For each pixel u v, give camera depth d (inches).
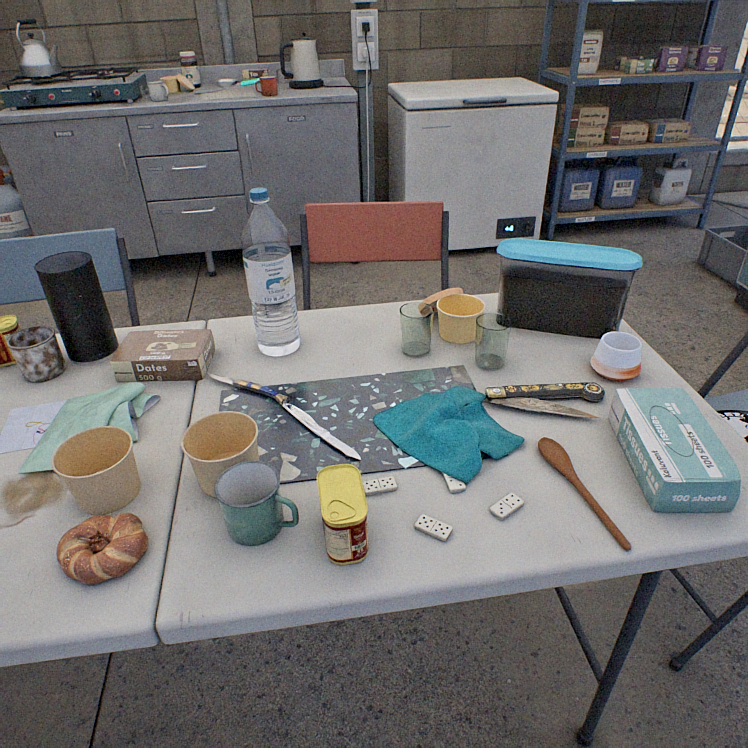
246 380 43.14
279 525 30.72
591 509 32.05
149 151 110.53
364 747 49.09
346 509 28.35
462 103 114.24
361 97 118.53
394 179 133.93
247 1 124.15
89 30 122.82
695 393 40.45
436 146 118.41
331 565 29.46
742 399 57.37
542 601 60.17
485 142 119.39
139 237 119.47
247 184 116.75
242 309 114.71
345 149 115.75
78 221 115.81
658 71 125.47
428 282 122.51
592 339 46.66
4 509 33.07
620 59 126.72
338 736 49.87
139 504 33.19
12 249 59.78
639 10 136.28
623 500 32.52
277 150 113.94
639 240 138.71
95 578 28.34
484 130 118.00
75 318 43.12
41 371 43.06
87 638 26.64
